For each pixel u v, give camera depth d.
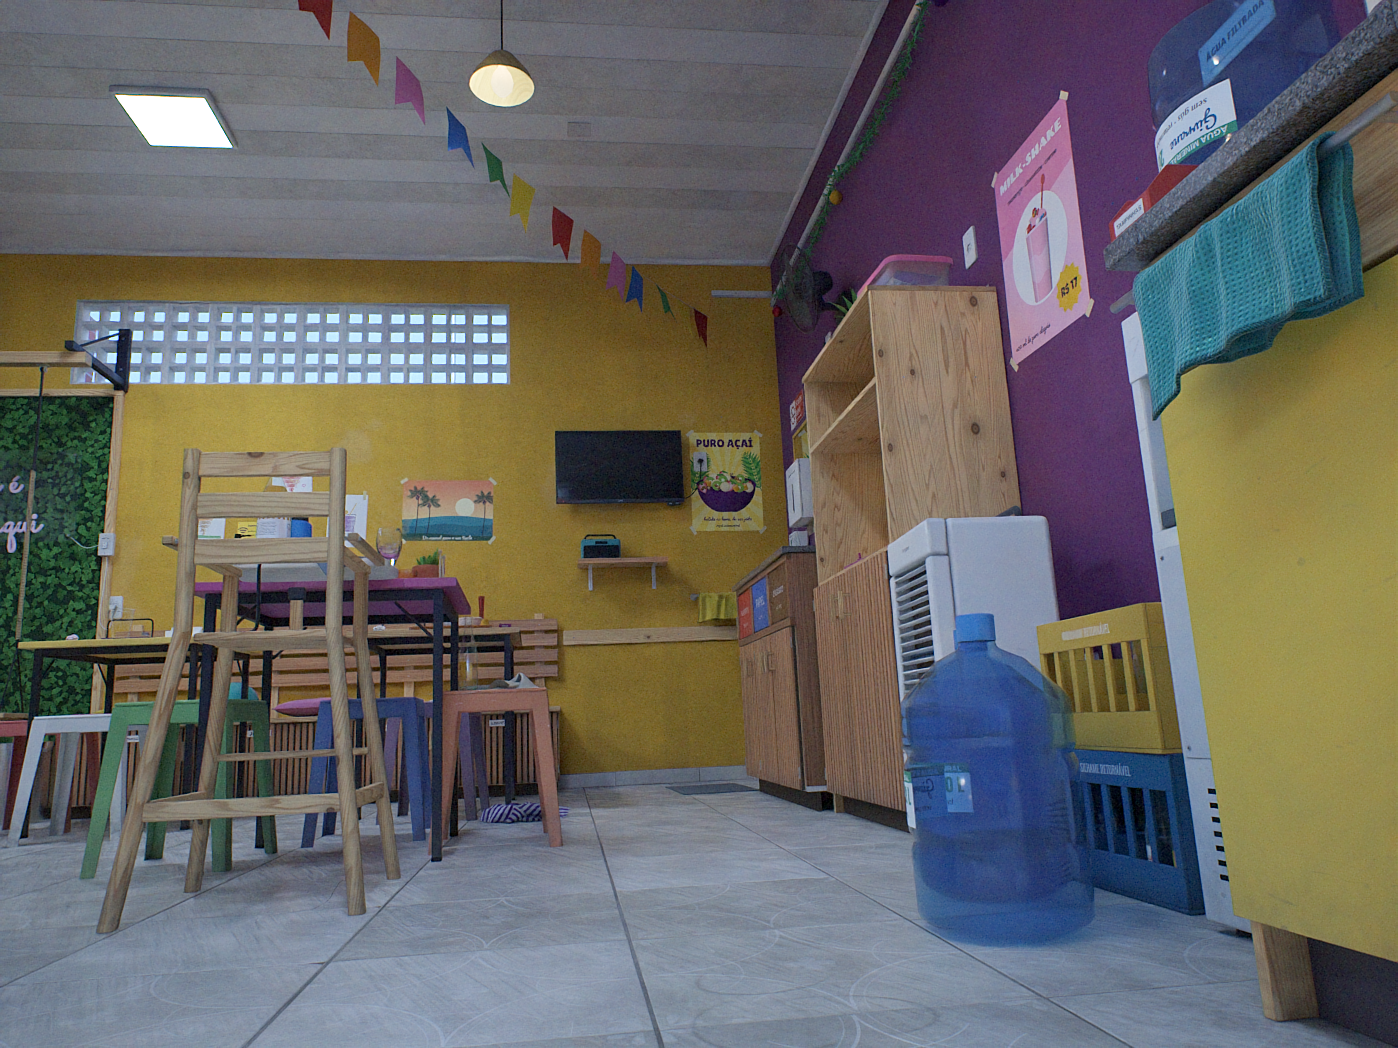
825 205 4.521
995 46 2.874
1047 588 2.229
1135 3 2.181
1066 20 2.475
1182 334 0.990
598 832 3.035
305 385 5.446
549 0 3.723
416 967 1.406
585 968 1.357
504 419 5.546
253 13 3.724
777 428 5.737
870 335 3.180
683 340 5.777
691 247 5.724
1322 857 0.921
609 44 3.979
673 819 3.323
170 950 1.594
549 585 5.385
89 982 1.404
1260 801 1.001
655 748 5.276
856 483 3.541
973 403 2.804
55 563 5.073
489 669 5.215
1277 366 0.967
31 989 1.378
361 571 2.295
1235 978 1.176
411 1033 1.103
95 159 4.607
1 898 2.223
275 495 2.047
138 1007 1.259
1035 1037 0.997
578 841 2.832
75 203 4.976
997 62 2.863
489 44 3.948
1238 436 1.024
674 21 3.864
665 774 5.248
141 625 5.063
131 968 1.479
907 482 2.730
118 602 5.085
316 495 2.058
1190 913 1.521
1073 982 1.189
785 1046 1.003
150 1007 1.257
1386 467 0.841
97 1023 1.195
